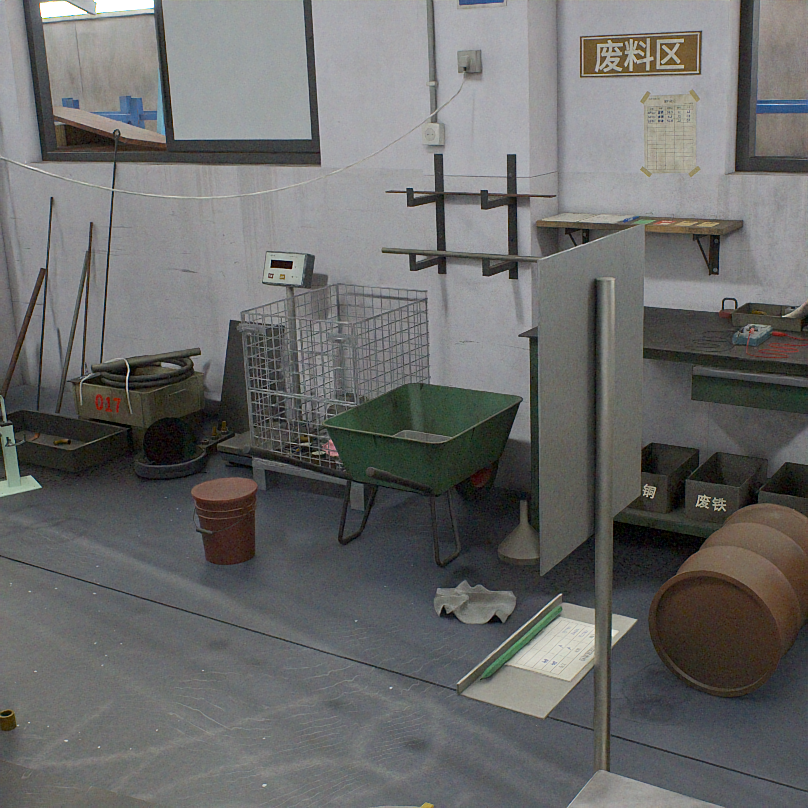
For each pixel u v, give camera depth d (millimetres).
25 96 6517
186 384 5866
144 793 3022
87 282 6389
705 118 4416
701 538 4454
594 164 4710
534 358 4358
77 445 5876
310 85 5526
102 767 3143
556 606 1132
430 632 3815
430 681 3514
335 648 3736
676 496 4342
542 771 3046
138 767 3137
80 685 3572
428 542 4527
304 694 3470
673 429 4824
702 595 3322
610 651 1021
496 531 4604
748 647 3285
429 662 3625
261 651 3737
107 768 3137
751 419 4628
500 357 4897
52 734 3310
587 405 953
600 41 4557
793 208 4324
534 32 4493
